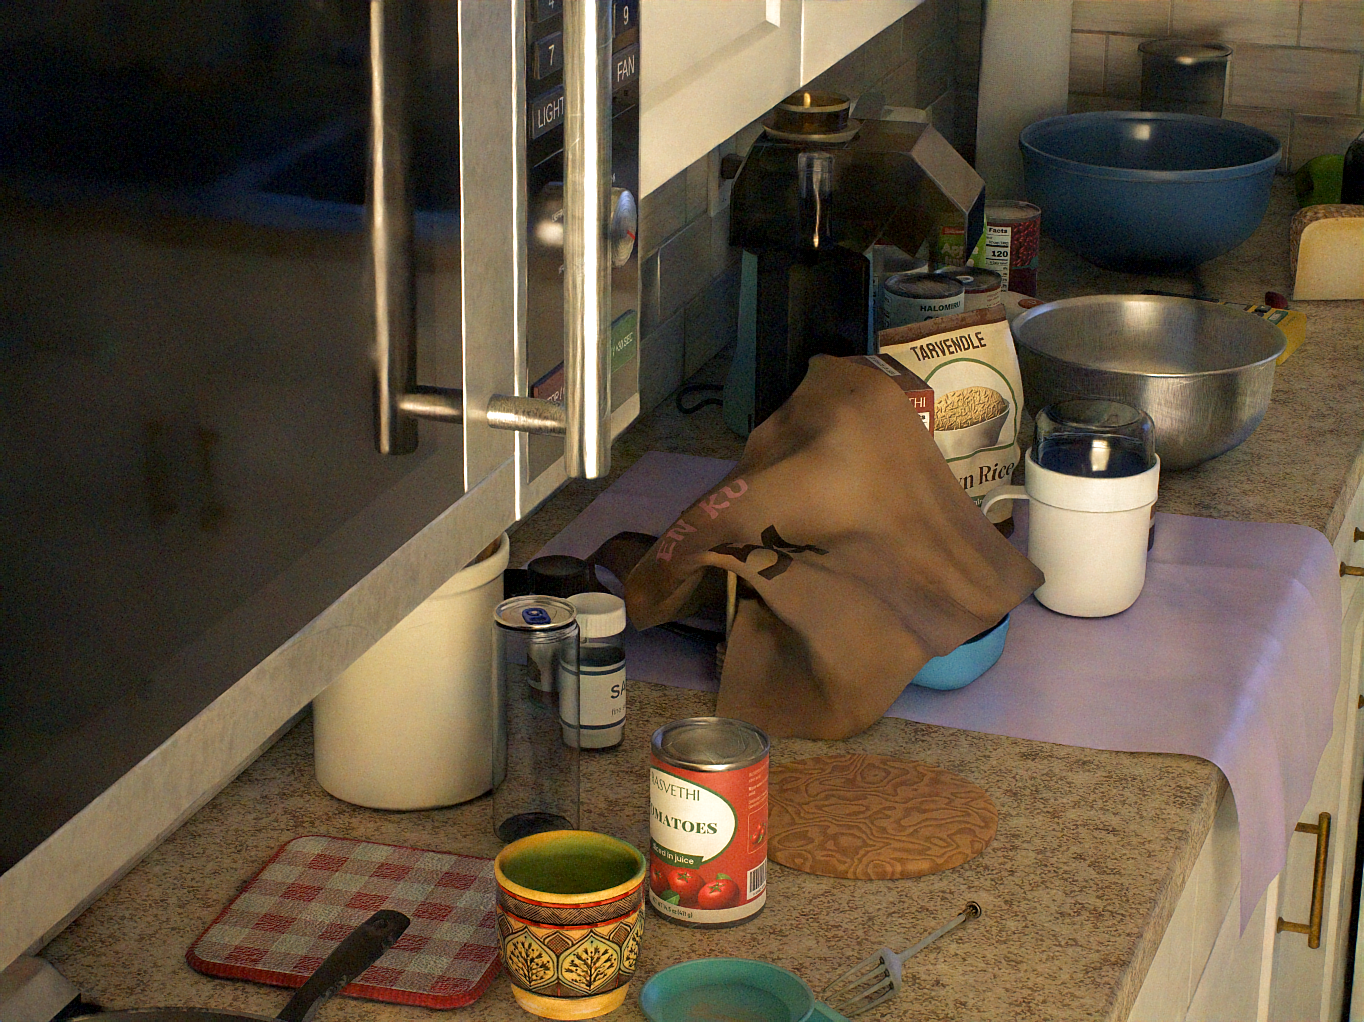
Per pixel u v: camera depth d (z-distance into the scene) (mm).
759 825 1993
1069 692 2356
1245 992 2688
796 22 2133
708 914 1995
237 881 2055
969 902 2016
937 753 2253
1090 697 2347
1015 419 2605
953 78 3916
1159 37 3831
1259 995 2787
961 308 2963
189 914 2011
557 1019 1891
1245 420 2777
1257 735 2328
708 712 2316
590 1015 1890
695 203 3008
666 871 1997
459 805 2165
